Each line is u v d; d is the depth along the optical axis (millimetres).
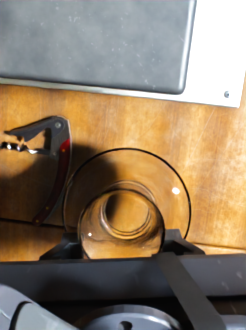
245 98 362
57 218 412
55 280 209
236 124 369
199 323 161
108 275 211
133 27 242
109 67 250
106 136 383
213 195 390
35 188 404
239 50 345
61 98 376
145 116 374
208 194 390
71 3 241
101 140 384
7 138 392
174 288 189
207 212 396
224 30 341
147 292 198
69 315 187
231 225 397
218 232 400
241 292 195
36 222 400
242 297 195
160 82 250
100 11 241
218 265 217
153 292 198
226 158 379
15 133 378
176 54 244
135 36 243
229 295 194
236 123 369
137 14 240
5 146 390
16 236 422
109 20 242
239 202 390
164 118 373
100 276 211
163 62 246
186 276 200
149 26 241
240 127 369
